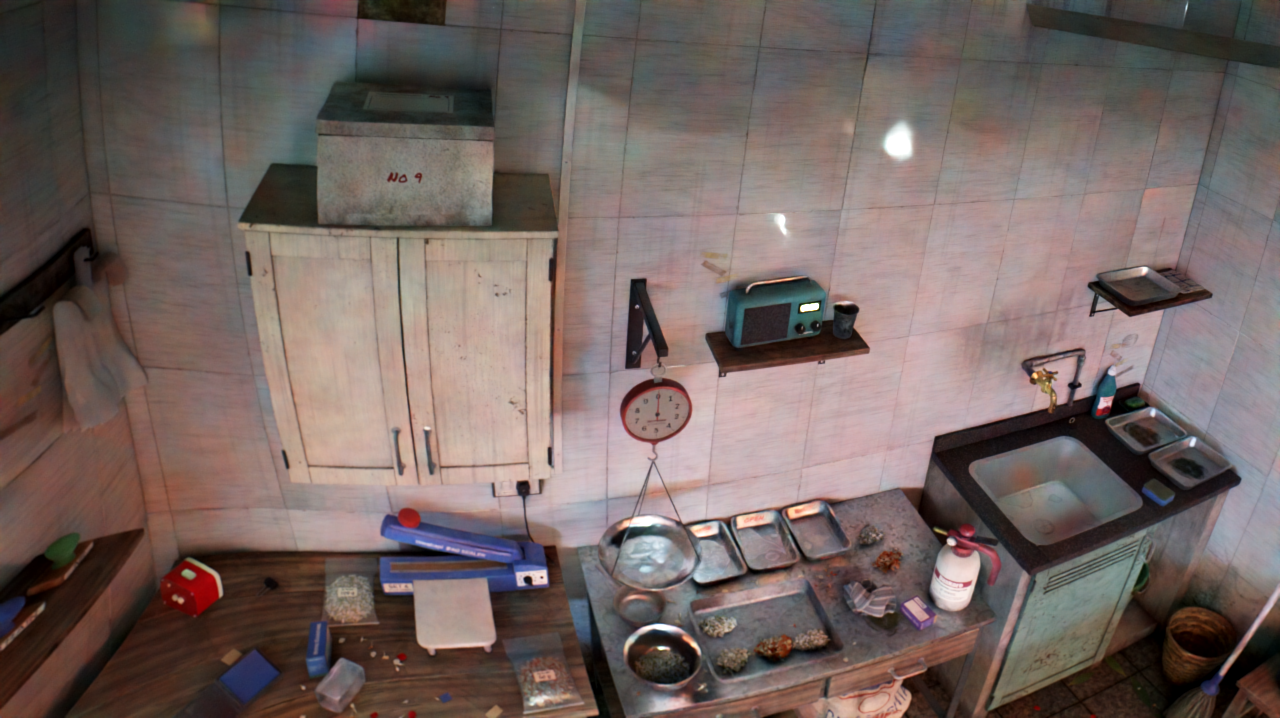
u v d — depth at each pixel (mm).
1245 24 2758
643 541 1730
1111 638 2374
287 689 1103
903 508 2308
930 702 2044
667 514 1984
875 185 2125
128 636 1124
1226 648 2318
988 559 2125
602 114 1710
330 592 1331
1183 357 2823
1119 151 2601
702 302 1925
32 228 933
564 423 1784
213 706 1052
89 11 1089
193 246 1263
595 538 1879
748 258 1969
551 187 1677
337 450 1242
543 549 1704
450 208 1324
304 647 1190
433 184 1301
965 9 2163
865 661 1682
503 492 1678
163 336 1229
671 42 1763
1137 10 2511
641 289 1788
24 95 914
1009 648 2041
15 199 895
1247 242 2650
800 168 1997
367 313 1256
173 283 1240
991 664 2042
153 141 1196
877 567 2034
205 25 1238
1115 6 2456
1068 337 2672
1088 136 2510
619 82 1717
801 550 2048
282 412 1170
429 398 1333
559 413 1758
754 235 1966
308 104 1376
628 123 1745
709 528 2034
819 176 2031
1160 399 2888
